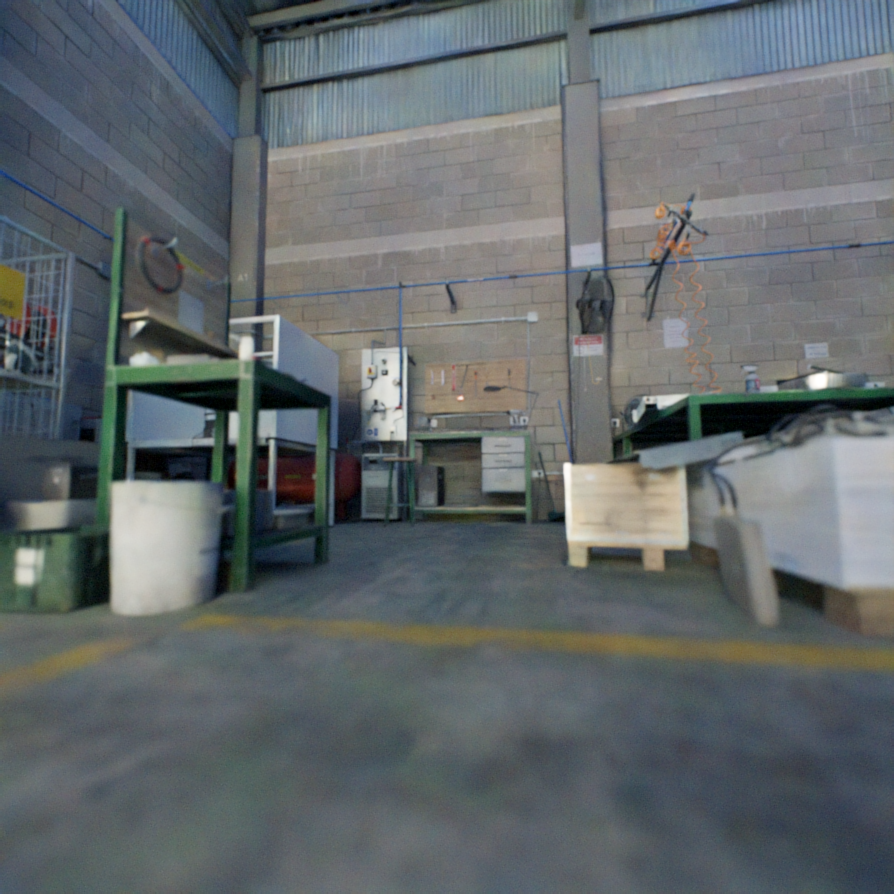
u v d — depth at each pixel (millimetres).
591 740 605
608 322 4830
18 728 647
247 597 1412
